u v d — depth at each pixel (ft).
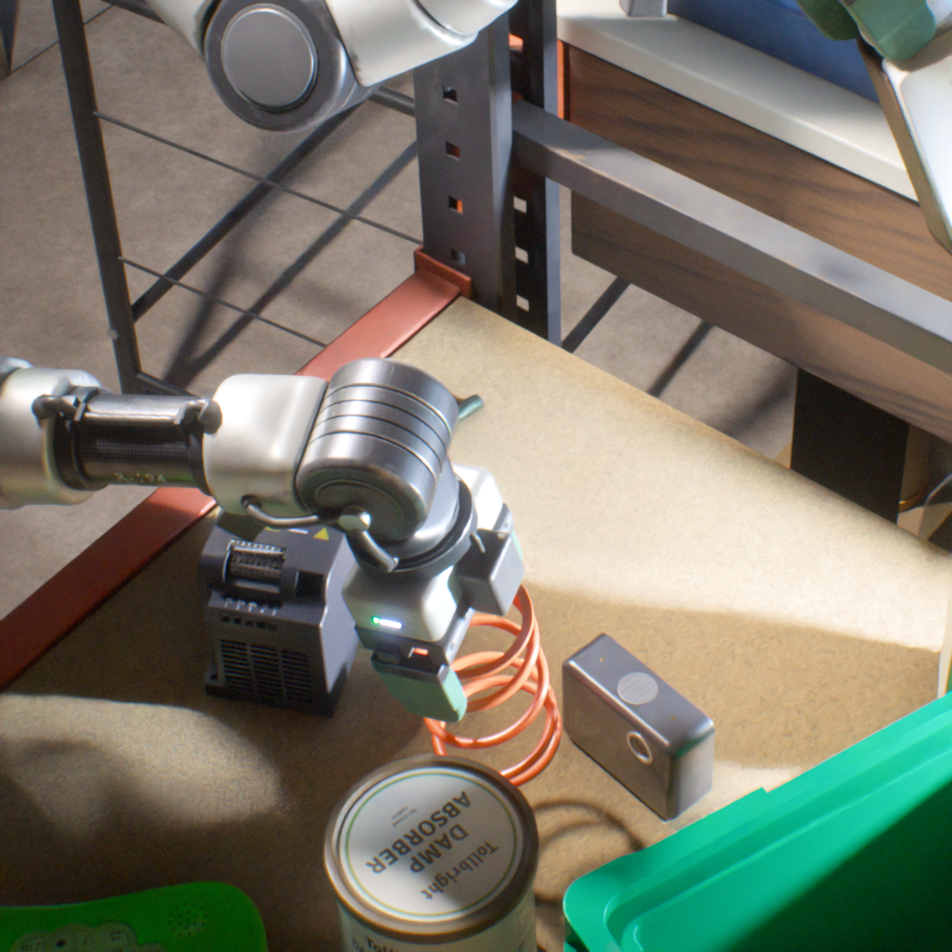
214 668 5.043
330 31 4.770
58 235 10.929
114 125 11.522
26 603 5.220
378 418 3.940
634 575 5.281
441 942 4.119
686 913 4.022
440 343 5.832
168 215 11.028
